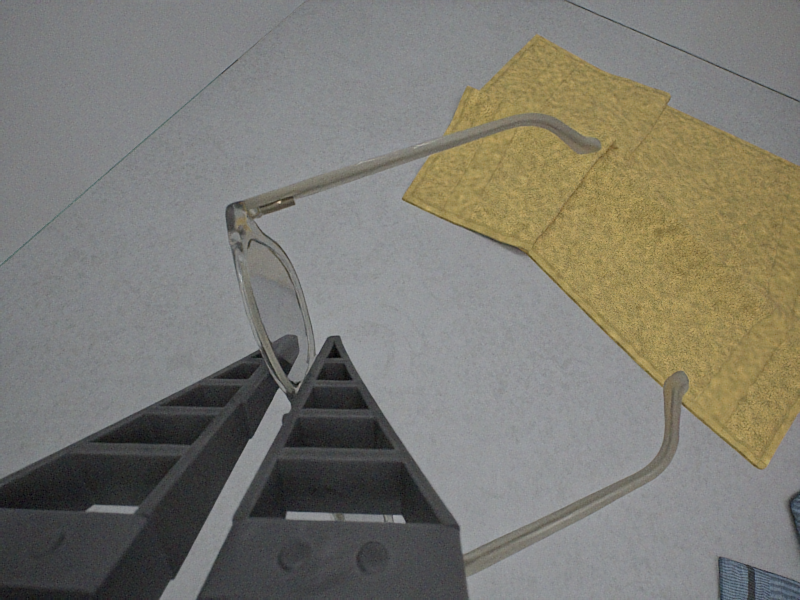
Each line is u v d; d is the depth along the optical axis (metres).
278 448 0.075
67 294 0.346
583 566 0.297
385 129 0.448
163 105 0.415
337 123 0.446
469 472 0.316
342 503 0.077
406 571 0.051
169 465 0.076
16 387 0.314
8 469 0.292
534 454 0.325
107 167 0.395
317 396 0.102
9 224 0.341
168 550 0.065
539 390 0.346
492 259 0.394
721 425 0.343
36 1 0.280
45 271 0.352
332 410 0.089
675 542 0.308
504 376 0.349
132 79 0.371
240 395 0.096
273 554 0.053
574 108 0.478
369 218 0.401
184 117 0.432
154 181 0.398
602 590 0.292
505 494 0.312
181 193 0.395
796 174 0.466
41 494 0.073
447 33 0.521
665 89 0.513
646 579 0.297
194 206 0.390
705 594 0.296
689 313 0.383
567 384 0.350
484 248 0.398
